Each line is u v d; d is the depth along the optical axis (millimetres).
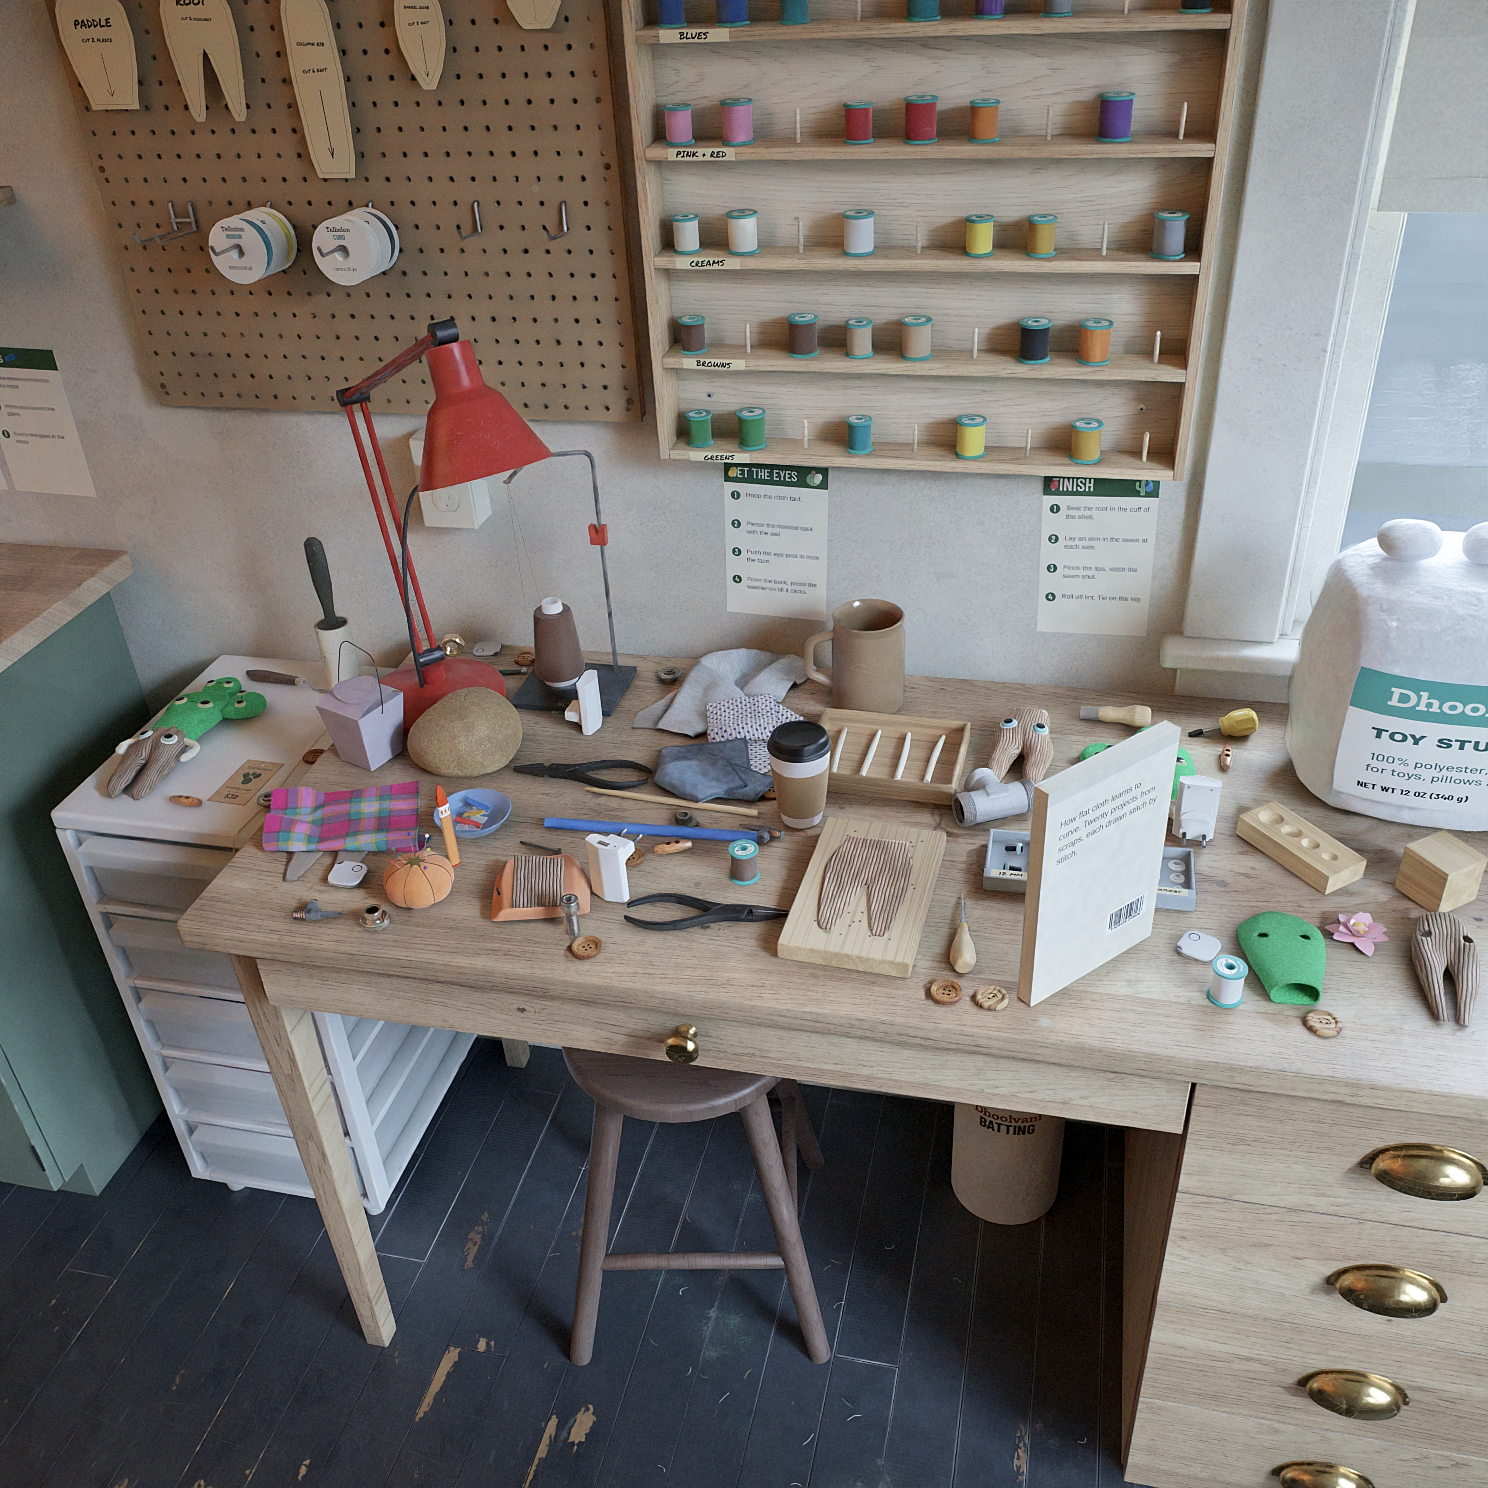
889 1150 2046
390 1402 1752
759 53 1397
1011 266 1401
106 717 1967
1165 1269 1347
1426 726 1325
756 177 1463
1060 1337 1781
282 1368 1798
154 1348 1832
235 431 1791
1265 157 1333
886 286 1493
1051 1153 1871
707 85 1424
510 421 1315
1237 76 1265
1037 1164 1865
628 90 1452
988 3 1290
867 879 1357
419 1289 1887
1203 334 1394
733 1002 1256
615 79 1445
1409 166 1323
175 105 1549
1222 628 1605
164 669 2044
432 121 1493
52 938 1898
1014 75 1354
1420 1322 1305
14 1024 1842
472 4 1418
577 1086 2182
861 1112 2109
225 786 1676
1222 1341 1385
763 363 1516
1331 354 1433
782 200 1469
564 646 1689
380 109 1498
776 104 1419
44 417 1848
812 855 1397
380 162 1530
